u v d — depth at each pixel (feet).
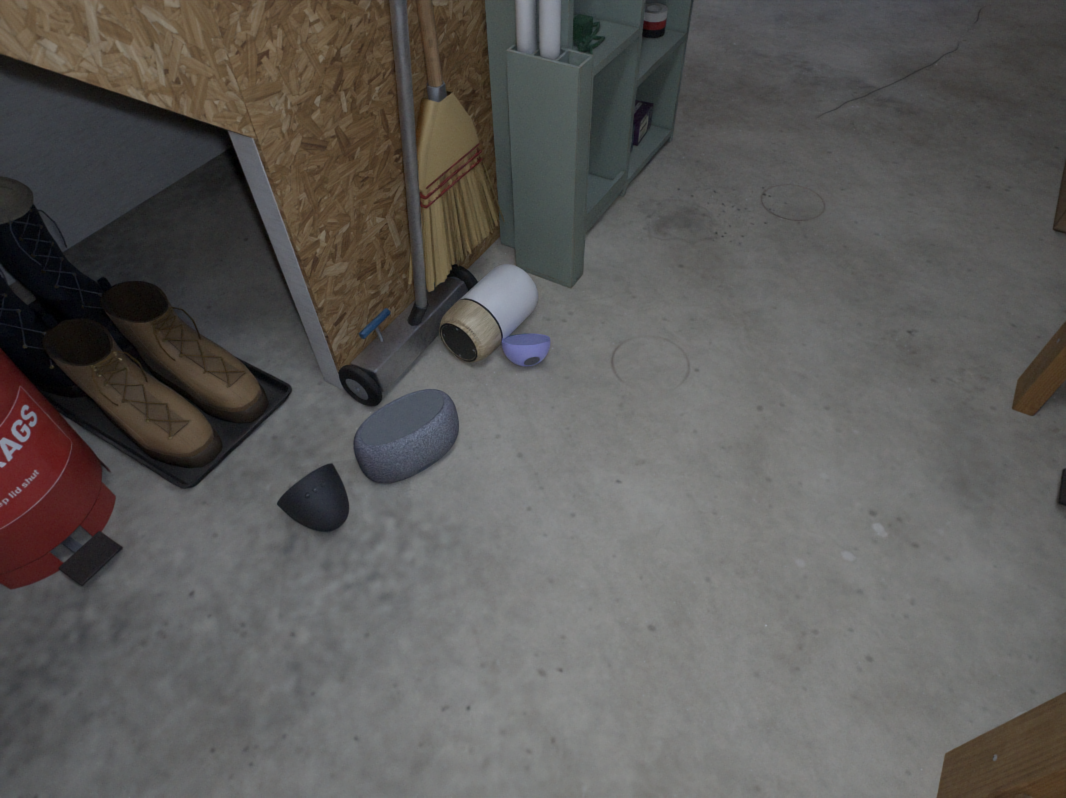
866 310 4.897
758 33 7.855
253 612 3.549
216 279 5.261
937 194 5.780
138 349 4.305
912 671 3.294
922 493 3.924
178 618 3.537
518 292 4.572
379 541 3.797
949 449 4.115
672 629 3.448
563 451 4.162
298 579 3.662
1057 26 7.810
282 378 4.591
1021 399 4.215
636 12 4.719
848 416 4.290
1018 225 5.488
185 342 4.227
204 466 4.129
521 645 3.411
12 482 3.269
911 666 3.309
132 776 3.071
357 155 3.716
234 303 5.081
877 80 7.081
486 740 3.136
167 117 5.838
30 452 3.326
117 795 3.024
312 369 4.638
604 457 4.128
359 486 4.030
